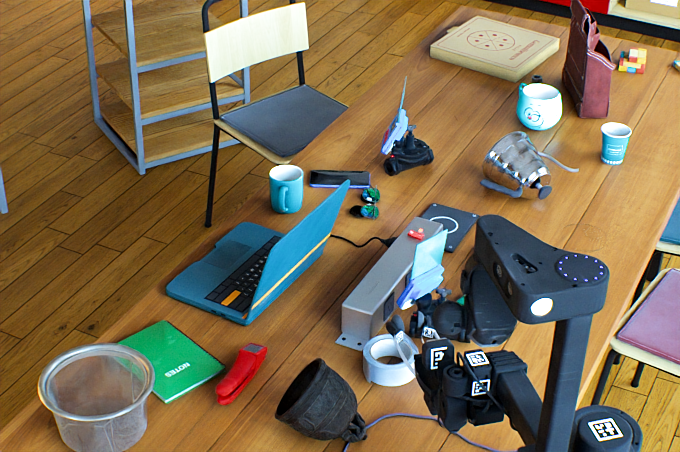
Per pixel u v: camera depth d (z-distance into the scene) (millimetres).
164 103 4330
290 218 2785
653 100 3338
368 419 2200
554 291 1445
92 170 4409
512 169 2821
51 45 5374
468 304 1627
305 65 5197
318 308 2490
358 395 2257
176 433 2160
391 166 2971
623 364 3479
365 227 2756
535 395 1850
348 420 2097
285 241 2324
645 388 3386
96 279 3818
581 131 3170
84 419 1997
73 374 2166
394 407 2229
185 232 4059
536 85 3176
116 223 4102
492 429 2179
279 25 3859
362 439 2148
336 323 2447
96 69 4586
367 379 2288
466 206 2839
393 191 2893
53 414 2084
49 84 5028
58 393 2247
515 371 1899
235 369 2254
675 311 2942
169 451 2120
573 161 3031
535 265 1492
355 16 5674
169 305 2492
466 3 5838
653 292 3011
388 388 2276
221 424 2183
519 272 1478
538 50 3519
